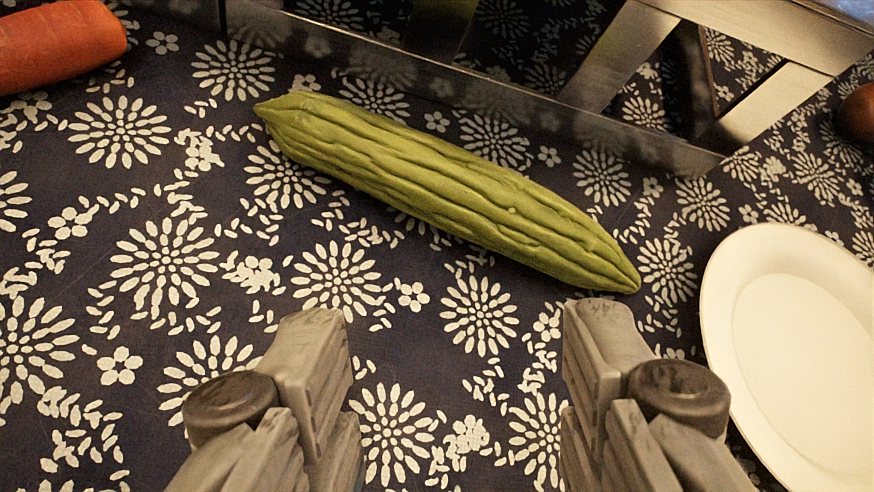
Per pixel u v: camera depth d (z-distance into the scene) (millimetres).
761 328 267
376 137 212
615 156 298
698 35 336
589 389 95
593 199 282
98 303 187
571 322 107
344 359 114
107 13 211
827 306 289
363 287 220
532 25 330
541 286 248
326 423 100
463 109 279
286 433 81
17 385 170
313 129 212
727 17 214
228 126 234
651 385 81
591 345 95
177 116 229
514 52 314
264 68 254
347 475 113
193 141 226
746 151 341
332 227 228
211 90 240
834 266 291
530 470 209
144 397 179
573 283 243
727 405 77
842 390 266
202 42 249
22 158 201
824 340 277
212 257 206
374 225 235
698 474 66
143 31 242
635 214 287
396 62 255
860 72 435
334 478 106
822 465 241
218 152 227
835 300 292
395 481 192
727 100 359
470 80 260
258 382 89
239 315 200
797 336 272
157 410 178
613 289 249
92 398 174
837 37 217
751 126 266
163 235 204
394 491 190
